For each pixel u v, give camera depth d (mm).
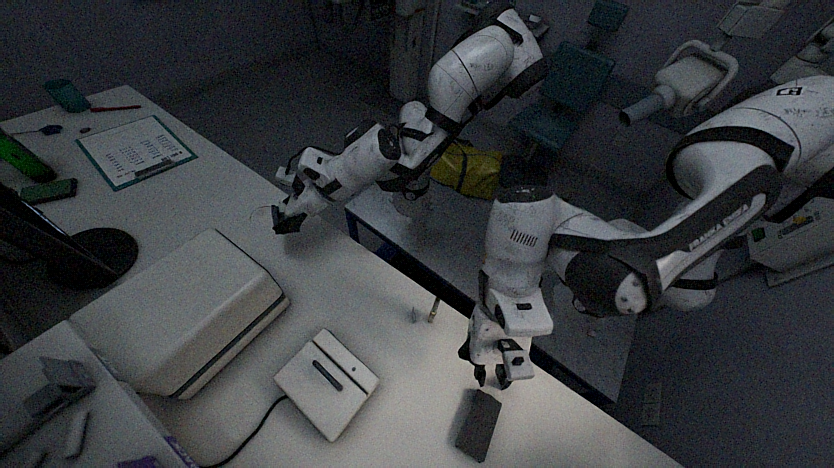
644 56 1820
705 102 932
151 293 492
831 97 323
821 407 652
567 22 1928
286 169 592
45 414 284
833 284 767
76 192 798
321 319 667
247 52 2776
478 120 2799
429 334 675
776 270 909
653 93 1008
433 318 660
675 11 1625
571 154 2493
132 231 746
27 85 1811
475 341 442
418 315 700
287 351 618
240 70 2805
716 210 296
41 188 778
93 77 2025
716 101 1766
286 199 713
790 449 660
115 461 270
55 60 1851
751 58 1579
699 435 865
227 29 2543
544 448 567
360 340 649
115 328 454
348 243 801
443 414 582
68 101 960
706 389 927
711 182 321
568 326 884
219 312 491
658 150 2106
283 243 777
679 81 950
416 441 550
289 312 668
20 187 787
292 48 3133
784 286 884
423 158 659
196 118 2388
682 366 1064
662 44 1740
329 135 2458
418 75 2859
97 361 315
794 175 414
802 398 691
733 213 297
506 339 439
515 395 618
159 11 2130
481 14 602
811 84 337
